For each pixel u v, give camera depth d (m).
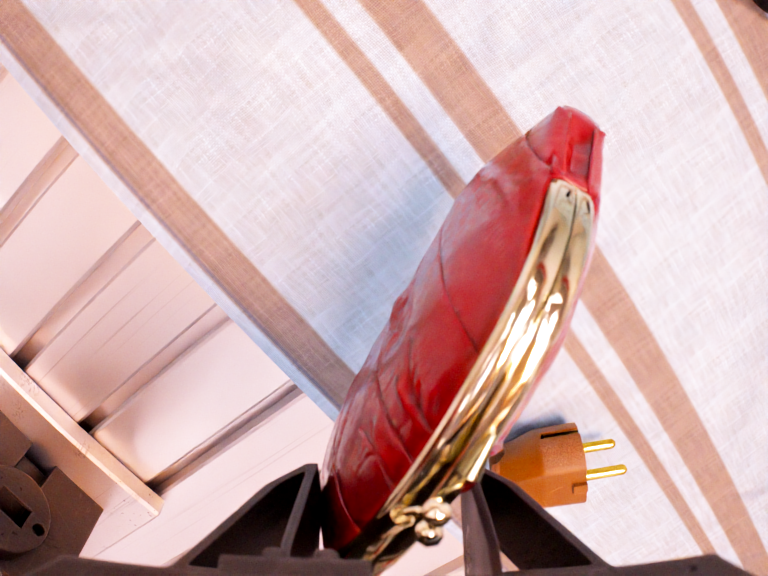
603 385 0.247
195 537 0.288
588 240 0.097
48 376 0.250
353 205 0.217
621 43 0.191
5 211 0.222
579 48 0.193
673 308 0.232
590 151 0.121
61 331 0.241
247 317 0.236
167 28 0.191
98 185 0.215
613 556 0.292
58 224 0.221
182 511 0.280
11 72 0.196
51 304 0.235
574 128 0.124
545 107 0.202
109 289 0.232
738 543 0.292
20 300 0.235
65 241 0.224
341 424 0.142
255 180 0.213
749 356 0.242
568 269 0.094
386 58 0.196
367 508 0.113
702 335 0.237
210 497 0.276
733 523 0.285
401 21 0.191
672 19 0.187
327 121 0.205
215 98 0.201
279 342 0.240
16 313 0.237
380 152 0.209
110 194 0.216
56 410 0.251
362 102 0.202
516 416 0.106
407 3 0.188
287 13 0.190
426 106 0.202
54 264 0.228
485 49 0.194
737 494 0.276
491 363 0.092
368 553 0.110
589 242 0.097
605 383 0.247
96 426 0.271
